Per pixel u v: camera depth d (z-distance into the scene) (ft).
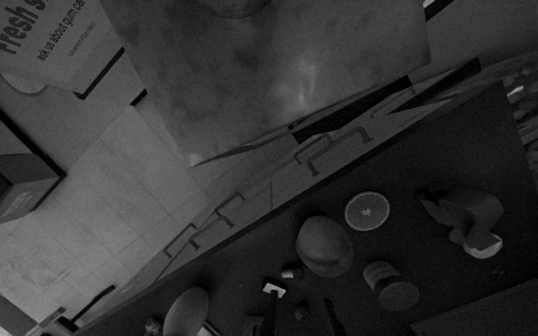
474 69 1.741
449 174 0.667
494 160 0.640
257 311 0.965
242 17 0.534
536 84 1.236
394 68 0.552
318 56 0.556
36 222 4.706
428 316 0.894
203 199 4.118
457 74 1.765
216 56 0.576
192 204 4.180
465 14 1.818
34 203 4.178
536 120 0.968
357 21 0.521
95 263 5.013
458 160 0.649
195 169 3.901
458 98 0.642
